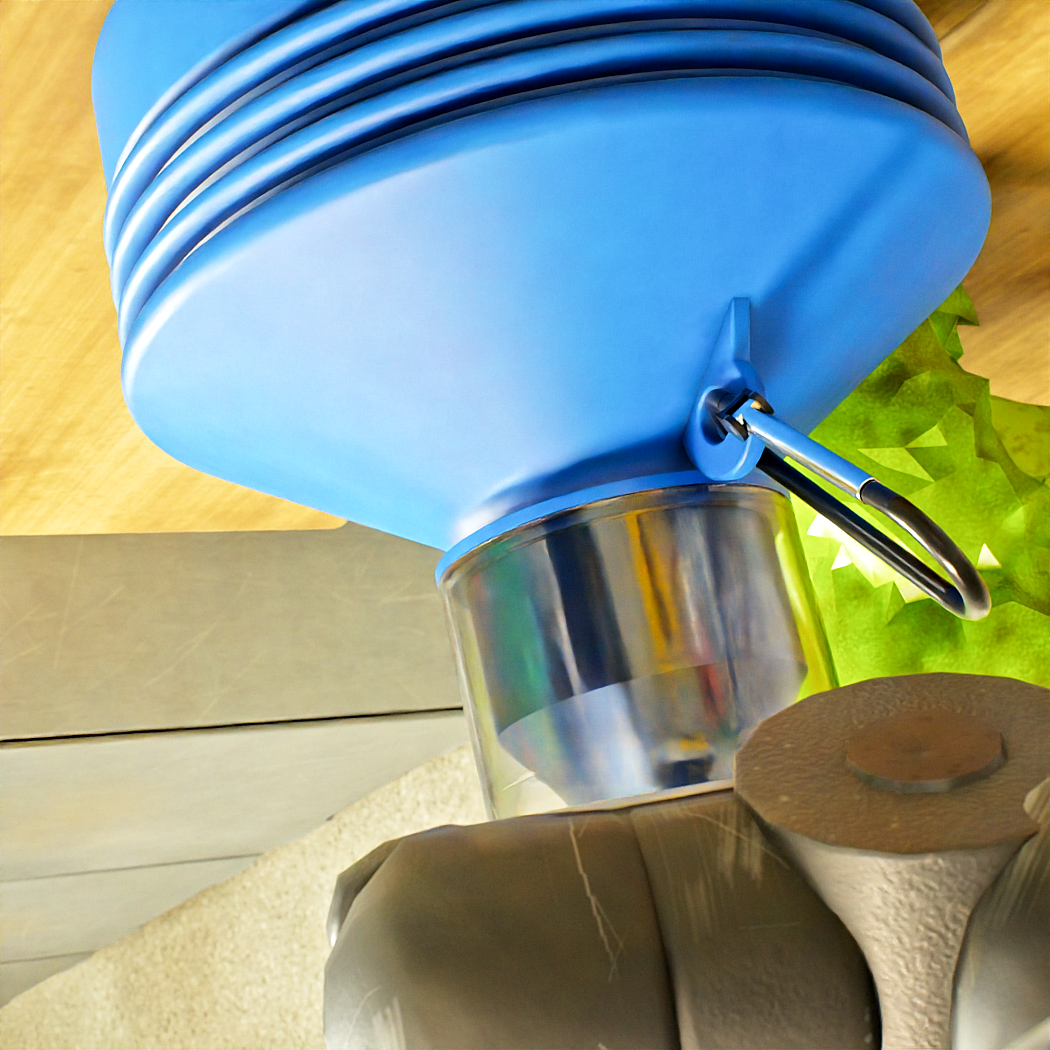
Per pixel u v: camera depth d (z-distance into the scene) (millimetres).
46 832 1144
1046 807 104
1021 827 103
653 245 217
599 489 228
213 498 418
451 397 227
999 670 299
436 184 209
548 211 212
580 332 221
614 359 224
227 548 1055
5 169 280
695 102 209
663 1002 104
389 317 220
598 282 218
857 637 309
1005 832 103
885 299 241
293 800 1203
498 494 236
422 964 105
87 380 351
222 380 234
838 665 312
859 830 105
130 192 239
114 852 1237
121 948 1763
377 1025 106
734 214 218
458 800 1312
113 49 242
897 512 195
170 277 225
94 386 354
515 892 106
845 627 311
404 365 224
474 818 1297
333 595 1076
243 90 223
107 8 250
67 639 992
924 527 193
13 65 257
